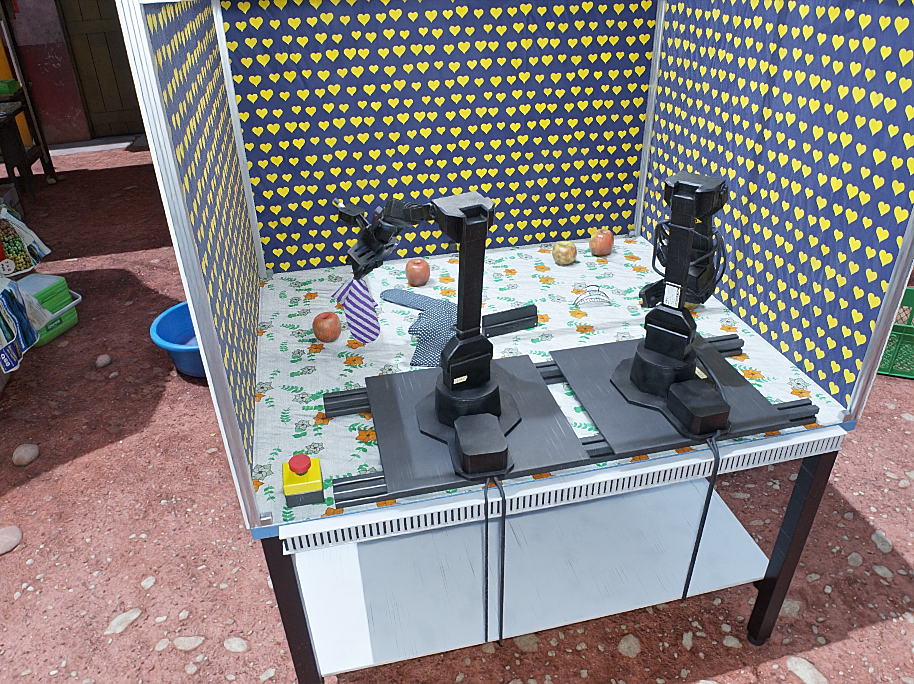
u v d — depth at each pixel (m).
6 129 4.749
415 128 1.970
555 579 1.762
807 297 1.531
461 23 1.850
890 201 1.261
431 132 1.987
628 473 1.307
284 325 1.822
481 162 2.067
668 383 1.394
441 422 1.357
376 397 1.453
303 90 1.848
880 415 2.688
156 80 0.808
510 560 1.819
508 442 1.317
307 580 1.774
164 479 2.463
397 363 1.651
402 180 2.041
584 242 2.256
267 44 1.769
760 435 1.389
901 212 1.240
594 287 1.974
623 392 1.434
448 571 1.792
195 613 1.968
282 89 1.834
